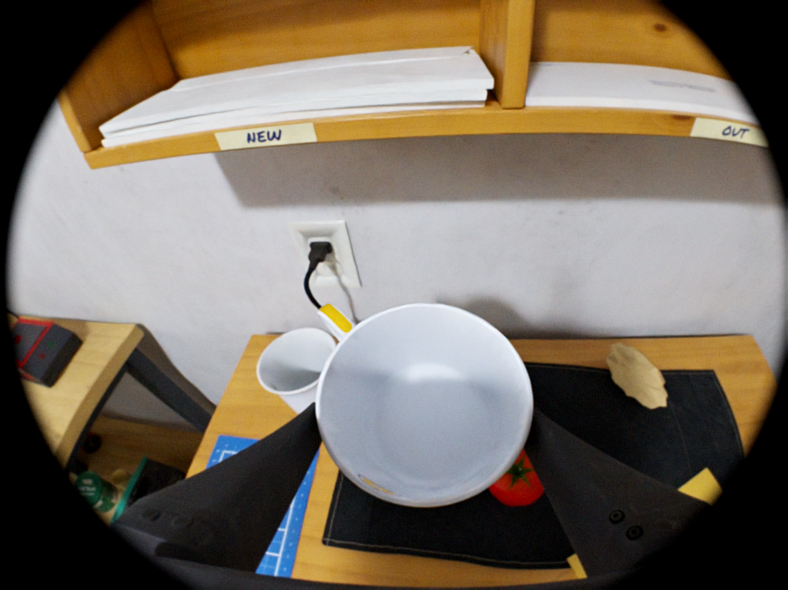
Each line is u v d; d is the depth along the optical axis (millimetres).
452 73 175
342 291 482
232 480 79
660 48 223
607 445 350
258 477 83
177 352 658
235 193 377
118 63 206
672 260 392
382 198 367
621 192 336
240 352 630
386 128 179
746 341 427
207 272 477
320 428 122
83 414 454
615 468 81
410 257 425
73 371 499
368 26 238
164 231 426
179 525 60
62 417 431
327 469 364
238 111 182
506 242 396
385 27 238
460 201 362
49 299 577
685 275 407
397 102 172
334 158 339
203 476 80
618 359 398
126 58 213
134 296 536
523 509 313
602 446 350
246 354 495
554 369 431
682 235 365
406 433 191
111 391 541
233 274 475
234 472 83
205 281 491
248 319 550
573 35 229
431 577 278
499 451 149
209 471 82
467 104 173
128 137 194
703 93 173
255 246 433
